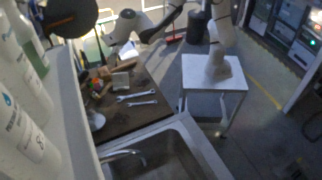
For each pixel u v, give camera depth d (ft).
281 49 9.453
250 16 10.626
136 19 2.775
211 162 2.710
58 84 1.244
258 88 7.586
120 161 3.109
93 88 3.594
